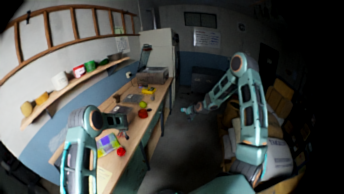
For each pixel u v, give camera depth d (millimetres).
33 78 344
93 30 699
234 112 1296
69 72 636
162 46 1471
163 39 1382
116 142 720
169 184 1126
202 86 2608
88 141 213
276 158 305
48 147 512
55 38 395
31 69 307
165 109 2147
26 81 293
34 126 398
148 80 1497
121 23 1010
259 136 147
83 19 534
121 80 1350
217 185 142
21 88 263
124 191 669
